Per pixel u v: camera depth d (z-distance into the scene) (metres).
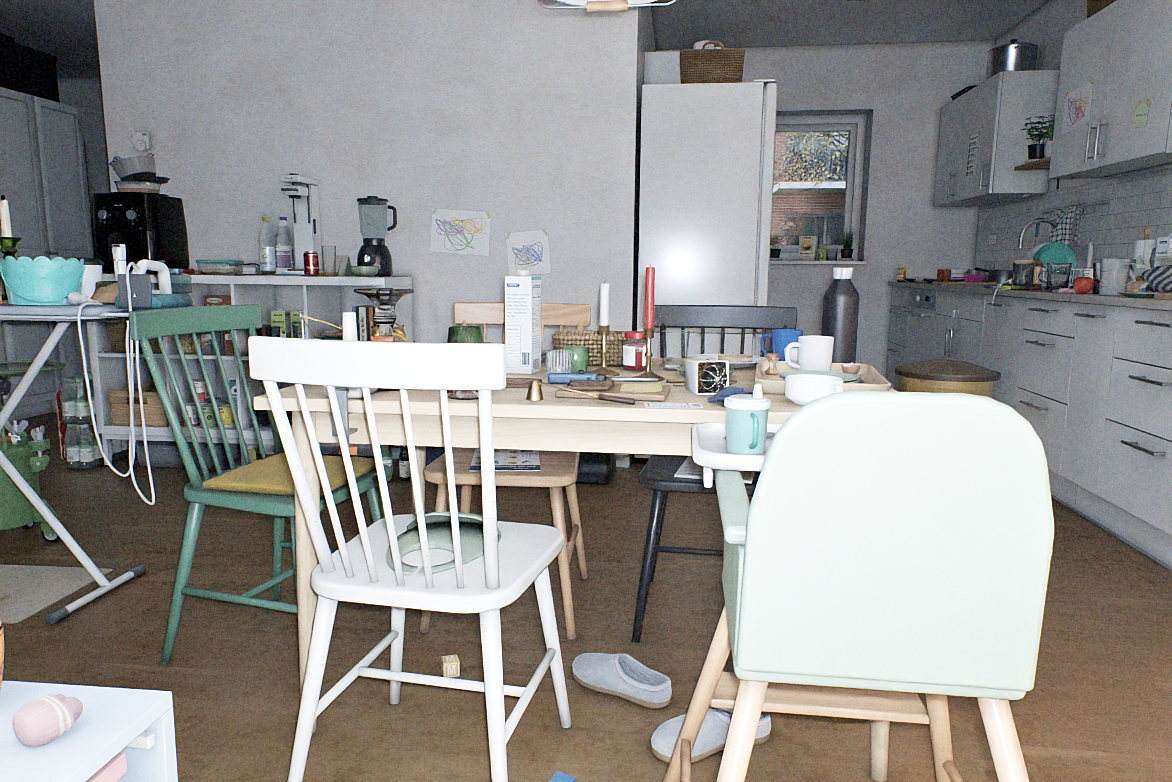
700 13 5.179
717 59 3.859
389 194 3.992
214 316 2.179
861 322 6.177
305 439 1.634
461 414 1.540
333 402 1.259
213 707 1.843
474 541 1.604
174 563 2.717
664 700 1.844
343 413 1.556
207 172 4.087
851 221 6.275
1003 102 4.822
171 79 4.035
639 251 3.936
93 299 2.265
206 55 3.995
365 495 3.524
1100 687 1.969
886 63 5.877
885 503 0.869
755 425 1.232
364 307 3.747
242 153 4.050
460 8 3.814
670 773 1.413
